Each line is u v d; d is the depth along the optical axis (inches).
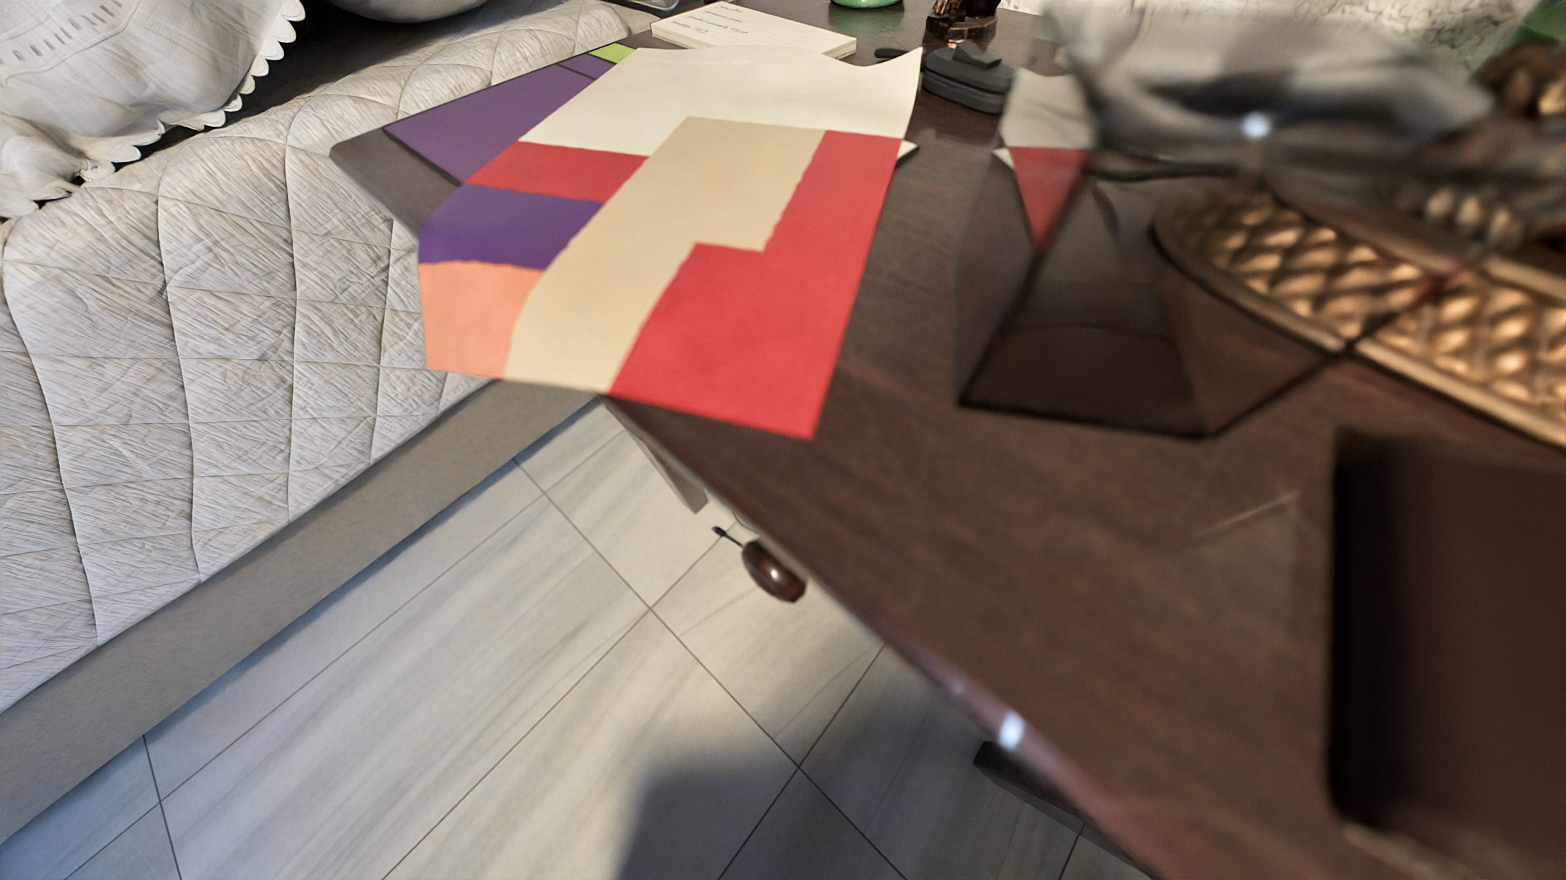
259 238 13.91
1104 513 4.64
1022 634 4.02
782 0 14.80
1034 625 4.06
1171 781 3.40
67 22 10.42
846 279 6.74
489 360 6.77
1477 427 5.08
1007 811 20.12
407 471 22.97
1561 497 3.57
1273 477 4.81
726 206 7.70
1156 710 3.67
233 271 13.85
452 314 7.44
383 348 18.40
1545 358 4.70
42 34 10.38
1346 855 3.12
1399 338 5.29
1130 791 3.38
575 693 23.17
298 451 18.01
